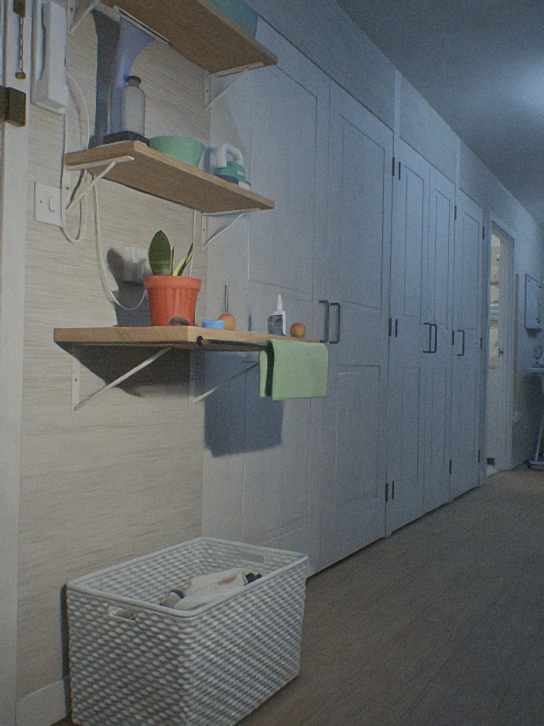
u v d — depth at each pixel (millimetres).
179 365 2009
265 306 2430
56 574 1622
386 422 3461
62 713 1633
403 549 3254
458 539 3471
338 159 2927
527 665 1990
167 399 1964
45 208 1565
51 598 1610
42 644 1589
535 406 7073
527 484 5240
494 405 6265
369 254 3238
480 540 3460
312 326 2744
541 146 4644
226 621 1551
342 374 2999
